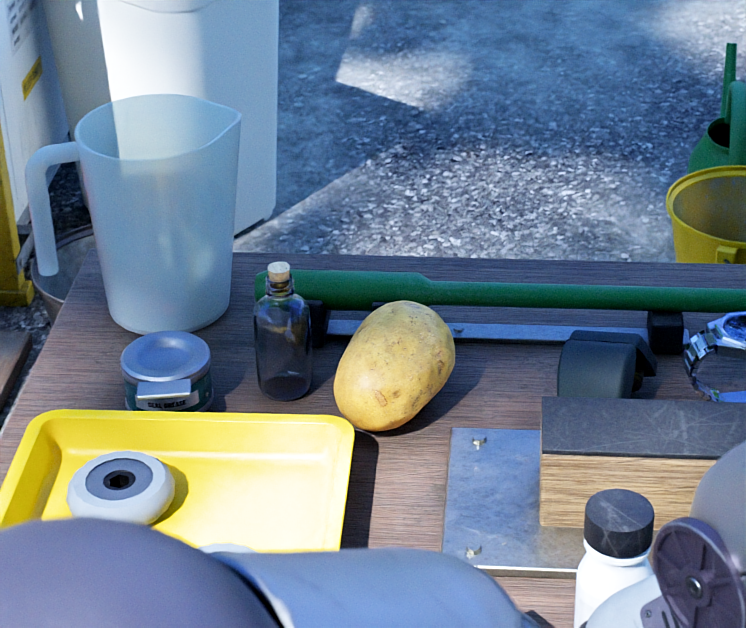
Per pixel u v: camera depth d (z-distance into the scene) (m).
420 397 1.092
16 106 2.717
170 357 1.139
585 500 0.999
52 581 0.301
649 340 1.187
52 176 3.053
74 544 0.312
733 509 0.514
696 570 0.525
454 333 1.210
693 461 0.979
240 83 2.755
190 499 1.050
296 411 1.136
